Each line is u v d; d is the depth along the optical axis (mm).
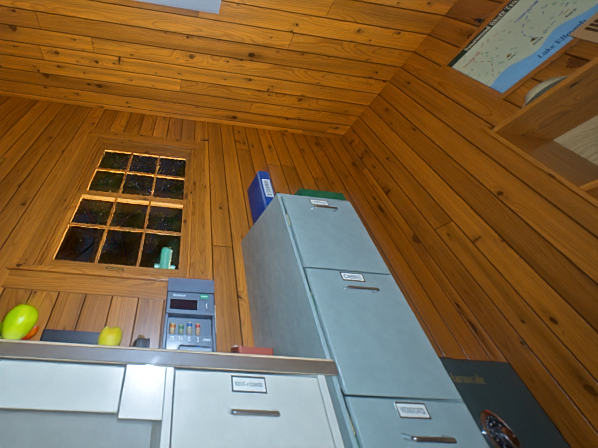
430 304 1361
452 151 1492
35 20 1776
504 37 1306
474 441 558
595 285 947
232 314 1191
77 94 2246
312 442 494
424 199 1619
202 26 1759
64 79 2133
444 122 1558
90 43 1886
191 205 1643
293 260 874
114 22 1764
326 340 693
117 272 1221
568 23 1091
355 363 638
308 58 1903
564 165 935
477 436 565
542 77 1158
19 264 1188
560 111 980
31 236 1326
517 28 1259
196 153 2024
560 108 970
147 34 1817
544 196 1105
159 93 2201
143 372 552
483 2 1431
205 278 1285
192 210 1595
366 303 756
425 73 1721
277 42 1822
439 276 1476
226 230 1536
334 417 526
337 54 1870
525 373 1094
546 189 1101
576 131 1034
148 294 1194
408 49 1820
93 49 1920
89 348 531
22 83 2182
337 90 2103
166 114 2379
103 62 1999
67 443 805
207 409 509
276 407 525
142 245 1430
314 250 870
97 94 2237
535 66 1177
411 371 641
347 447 552
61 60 2001
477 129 1382
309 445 491
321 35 1772
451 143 1503
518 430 724
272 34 1781
